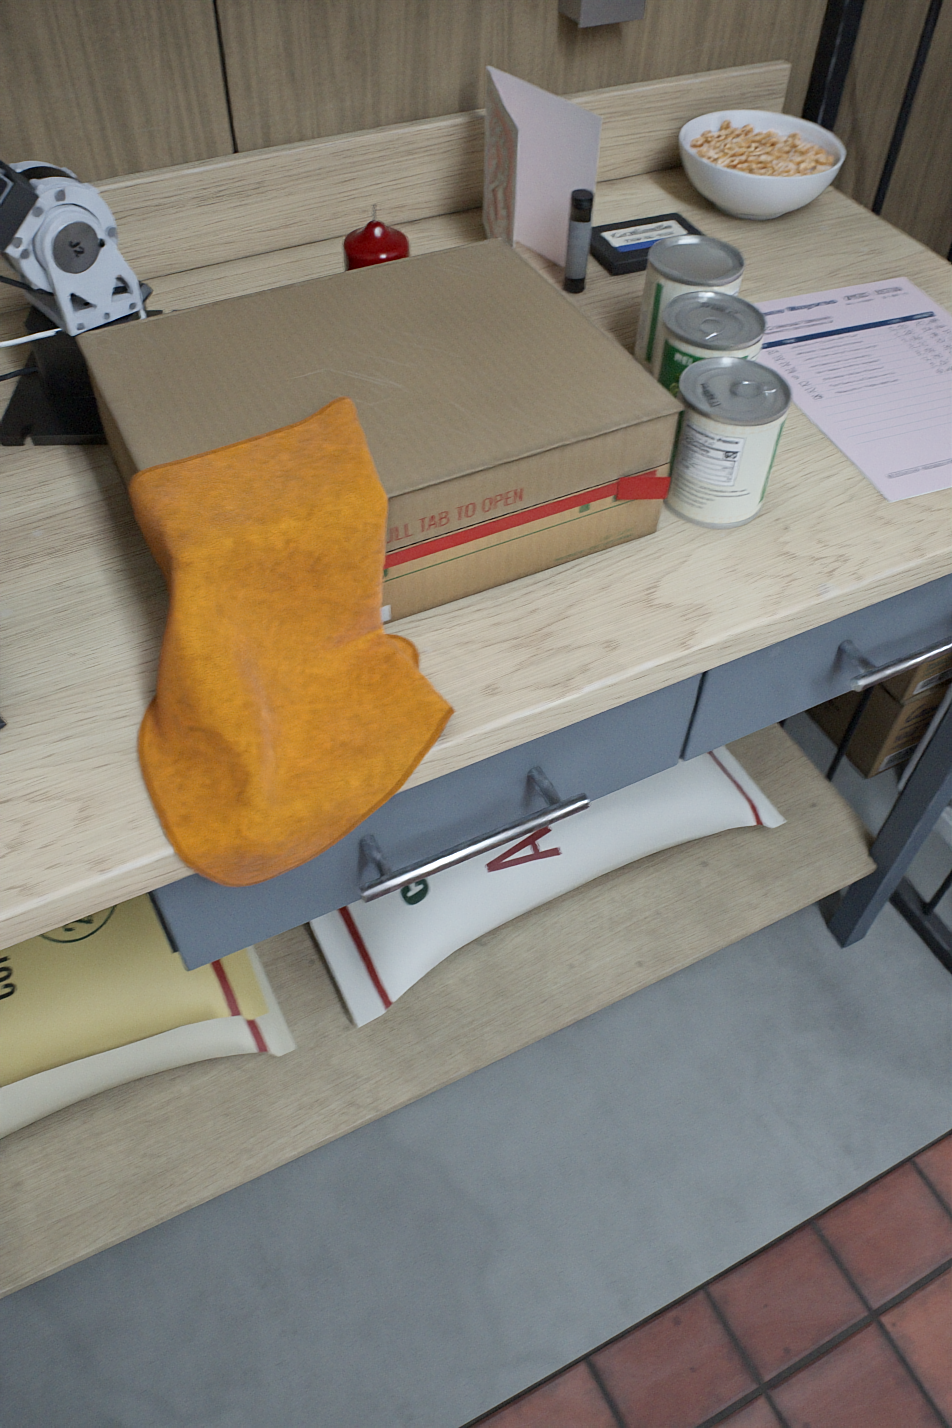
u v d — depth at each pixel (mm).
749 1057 1415
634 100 1060
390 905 1229
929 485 795
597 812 1287
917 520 770
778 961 1507
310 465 616
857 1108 1373
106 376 678
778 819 1354
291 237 997
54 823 585
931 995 1477
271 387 675
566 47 1013
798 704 882
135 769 610
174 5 835
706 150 1058
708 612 703
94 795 598
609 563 731
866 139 1267
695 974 1491
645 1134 1347
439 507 636
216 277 967
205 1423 1132
